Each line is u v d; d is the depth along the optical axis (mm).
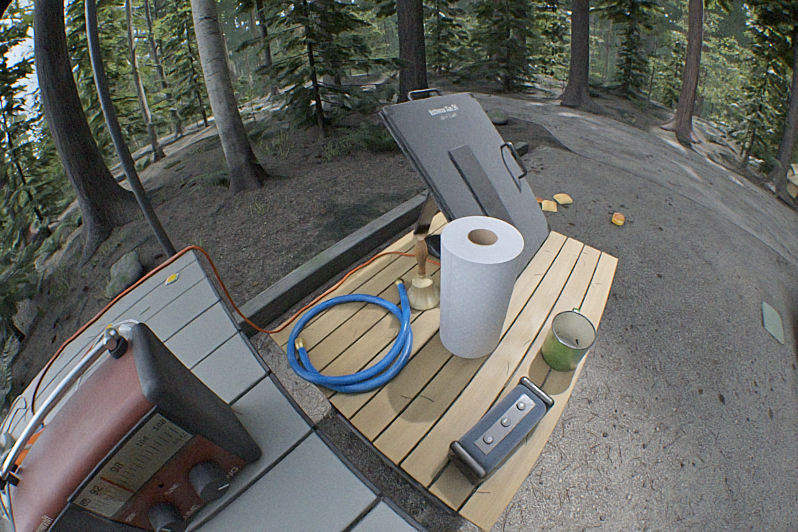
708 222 1714
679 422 687
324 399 941
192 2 1059
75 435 63
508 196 687
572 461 701
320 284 1381
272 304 1195
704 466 525
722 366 784
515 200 702
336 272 1434
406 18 2892
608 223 1679
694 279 1214
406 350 524
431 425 430
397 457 393
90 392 84
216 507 137
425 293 604
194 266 361
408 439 415
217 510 137
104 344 94
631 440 700
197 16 1157
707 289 1140
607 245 1494
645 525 472
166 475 102
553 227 1654
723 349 842
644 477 592
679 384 796
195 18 1165
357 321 605
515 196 706
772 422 468
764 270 1181
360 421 441
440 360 521
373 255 1541
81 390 83
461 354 516
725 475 454
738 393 660
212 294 310
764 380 631
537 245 725
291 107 3165
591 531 521
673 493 510
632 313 1101
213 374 225
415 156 538
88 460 60
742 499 337
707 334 928
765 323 831
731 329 907
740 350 803
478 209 610
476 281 386
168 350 138
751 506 286
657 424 711
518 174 738
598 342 1017
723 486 428
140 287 336
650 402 781
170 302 306
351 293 677
